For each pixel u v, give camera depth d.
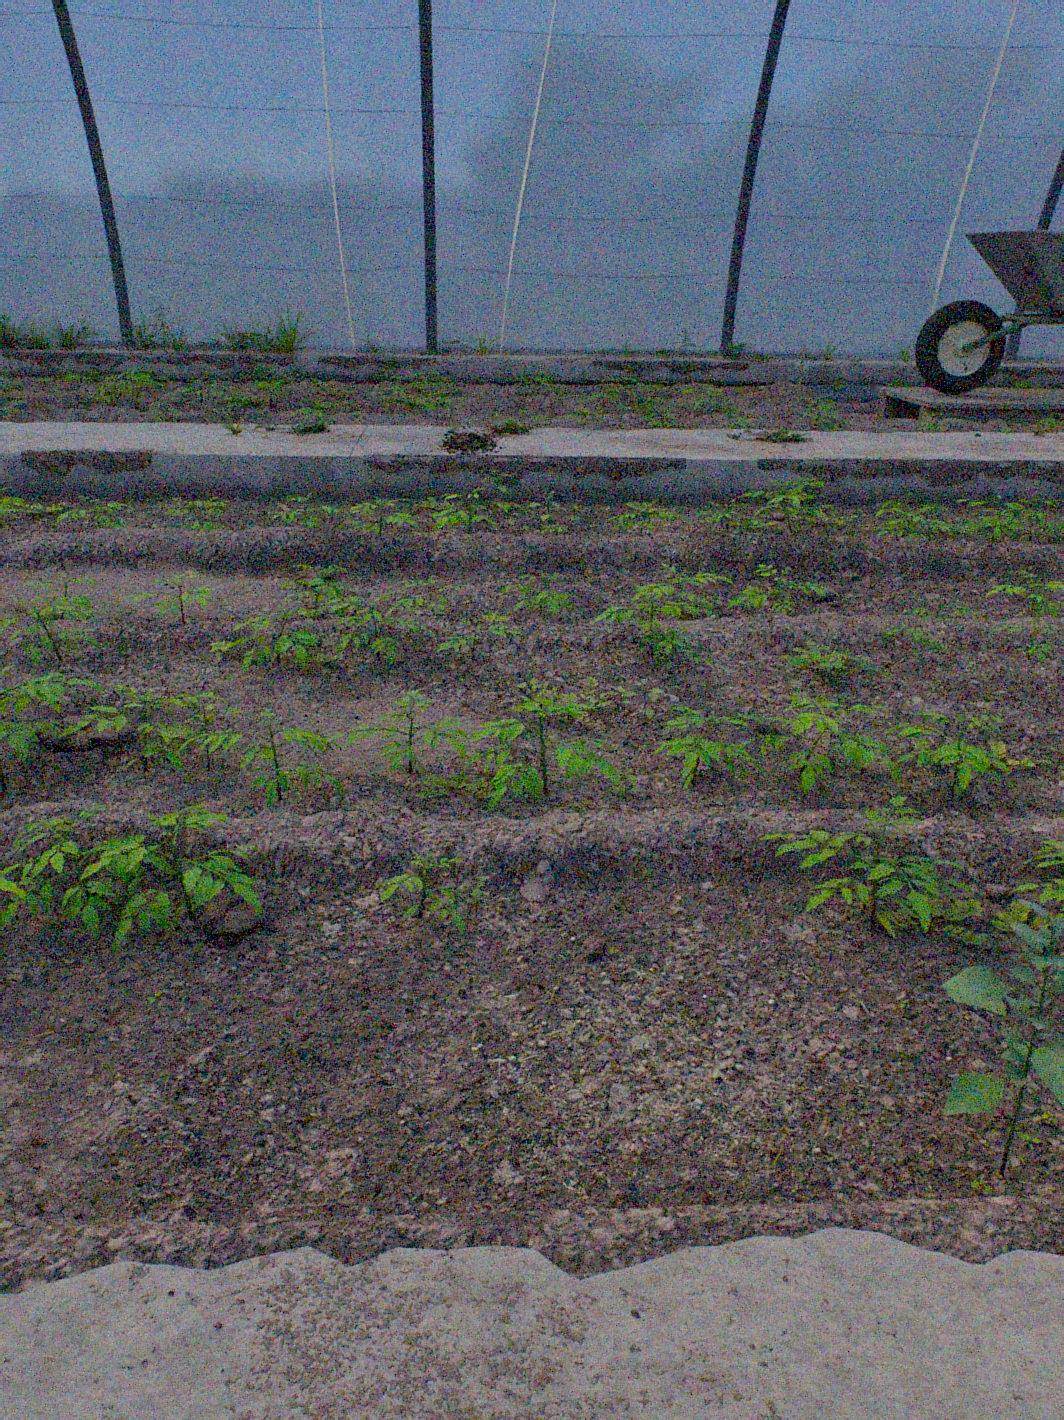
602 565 2.378
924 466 3.034
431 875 1.164
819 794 1.333
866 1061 0.920
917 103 5.446
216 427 3.381
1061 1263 0.580
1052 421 4.106
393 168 5.575
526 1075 0.890
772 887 1.163
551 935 1.083
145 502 2.908
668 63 5.264
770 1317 0.546
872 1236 0.594
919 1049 0.937
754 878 1.172
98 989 0.984
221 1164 0.802
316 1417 0.495
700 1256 0.580
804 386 5.507
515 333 6.066
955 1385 0.515
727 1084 0.891
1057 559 2.436
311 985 0.993
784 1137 0.826
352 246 5.798
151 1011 0.959
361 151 5.509
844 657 1.821
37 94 5.264
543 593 1.936
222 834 1.172
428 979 1.007
